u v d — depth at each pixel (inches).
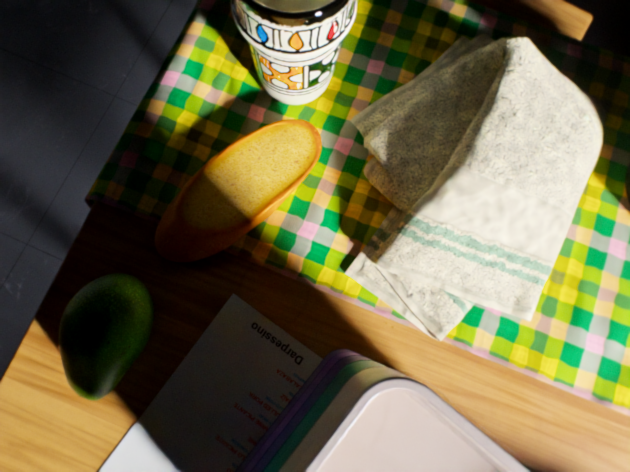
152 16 62.21
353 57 14.54
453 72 12.68
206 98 13.98
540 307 12.82
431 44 14.63
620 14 63.82
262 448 10.09
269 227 13.19
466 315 12.72
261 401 12.13
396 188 12.94
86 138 57.92
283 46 10.56
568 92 11.92
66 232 55.07
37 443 11.81
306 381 12.04
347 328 12.65
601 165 13.85
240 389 12.19
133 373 12.26
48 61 60.31
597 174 13.78
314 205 13.37
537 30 14.75
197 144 13.69
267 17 9.62
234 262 13.01
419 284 12.53
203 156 13.64
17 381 12.15
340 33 10.85
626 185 13.60
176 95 13.88
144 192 13.26
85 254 12.97
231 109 14.01
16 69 59.95
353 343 12.56
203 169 12.70
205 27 14.39
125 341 10.68
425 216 11.59
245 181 12.64
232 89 14.14
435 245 11.75
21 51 60.57
